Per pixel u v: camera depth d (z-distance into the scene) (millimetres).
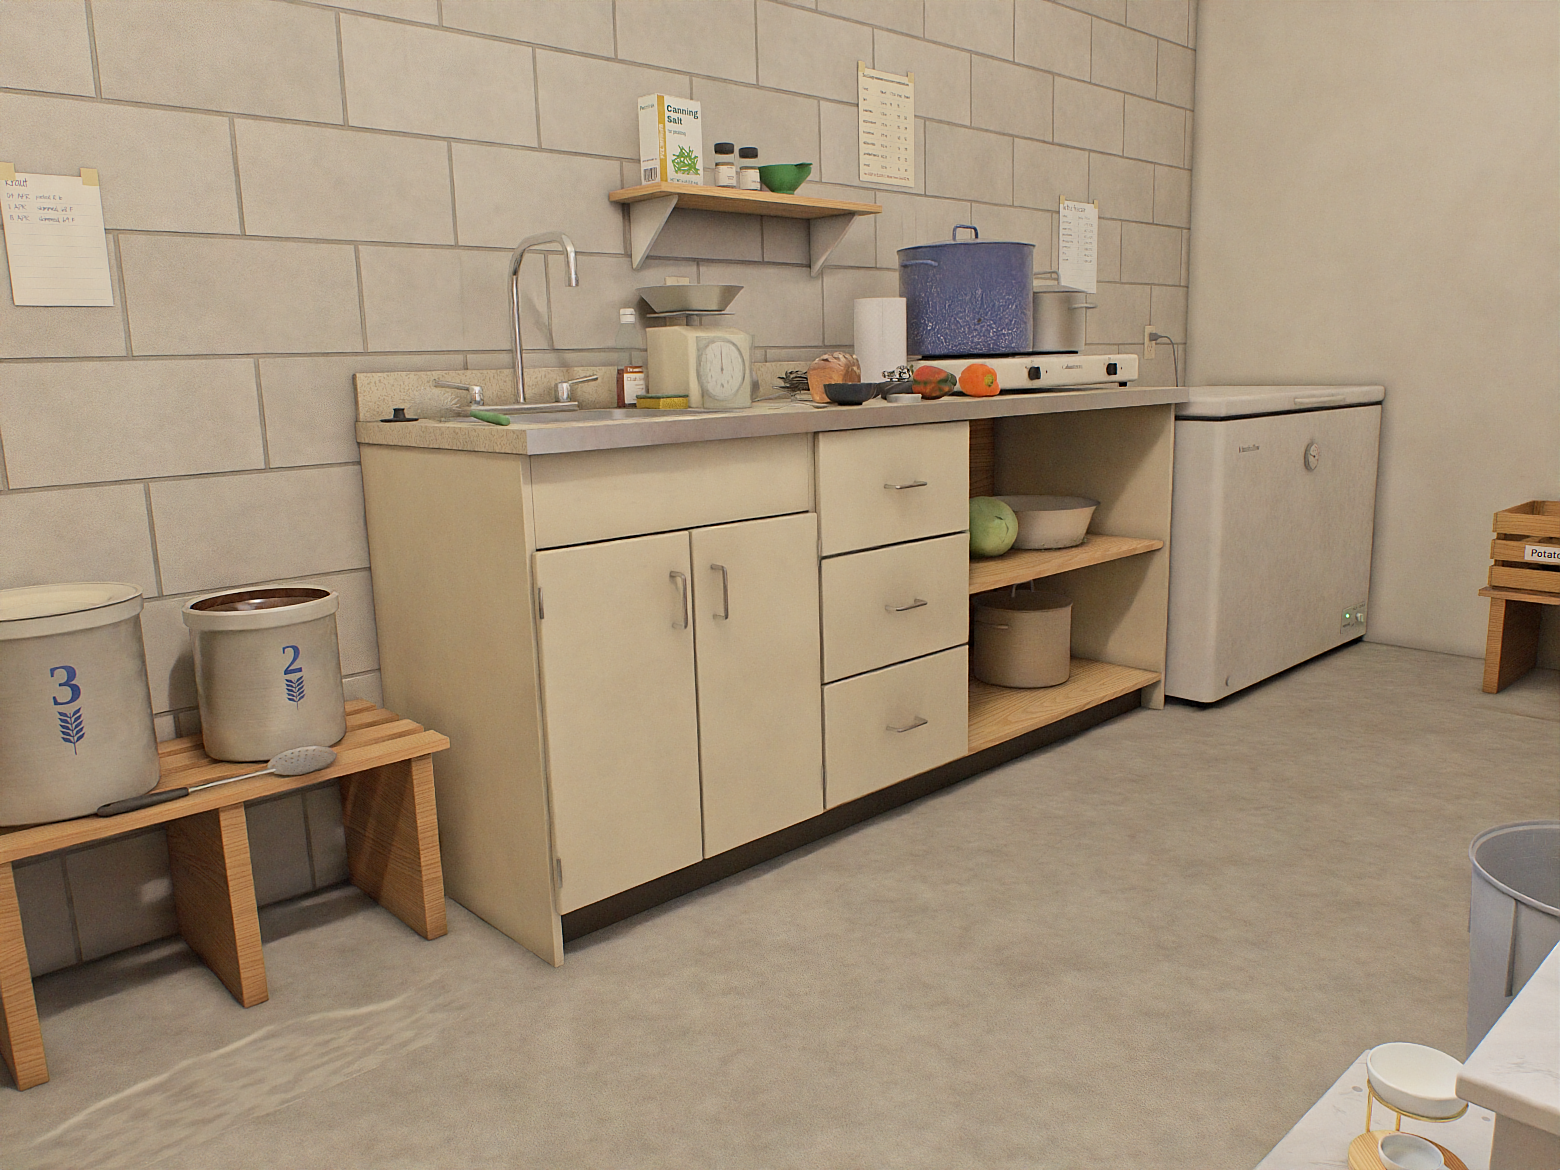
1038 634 3065
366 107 2119
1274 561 3348
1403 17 3567
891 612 2367
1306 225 3878
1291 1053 1631
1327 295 3863
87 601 1778
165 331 1936
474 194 2285
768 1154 1453
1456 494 3665
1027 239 3524
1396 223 3674
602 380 2517
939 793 2659
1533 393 3467
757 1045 1689
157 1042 1728
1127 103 3805
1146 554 3194
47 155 1789
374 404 2177
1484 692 3315
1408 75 3582
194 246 1950
